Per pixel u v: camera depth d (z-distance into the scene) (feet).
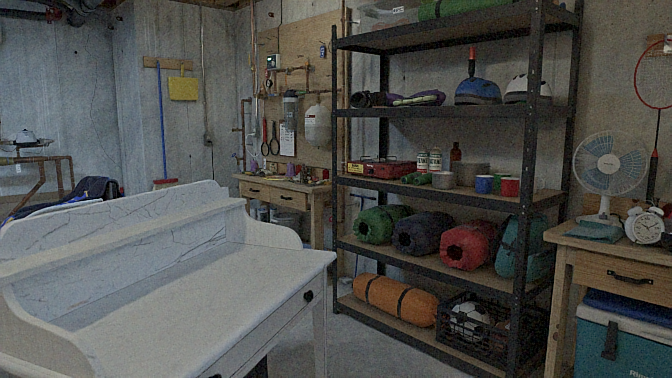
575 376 5.545
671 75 5.385
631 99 5.760
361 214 8.275
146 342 2.921
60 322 3.193
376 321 7.907
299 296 4.242
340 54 9.816
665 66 5.422
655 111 5.566
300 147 11.371
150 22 11.741
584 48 6.127
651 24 5.478
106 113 13.454
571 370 6.055
